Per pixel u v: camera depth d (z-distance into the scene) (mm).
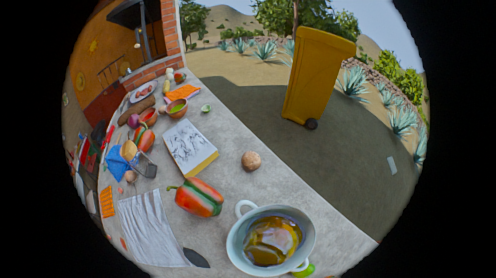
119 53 884
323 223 127
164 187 198
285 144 1350
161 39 1351
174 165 250
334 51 801
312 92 1241
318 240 97
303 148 1283
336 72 918
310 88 1232
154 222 118
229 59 4689
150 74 777
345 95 2360
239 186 221
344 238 69
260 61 4303
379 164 787
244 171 249
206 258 83
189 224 143
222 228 146
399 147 738
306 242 81
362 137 1267
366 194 583
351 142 1240
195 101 480
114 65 905
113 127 324
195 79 685
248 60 4434
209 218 161
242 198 200
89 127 671
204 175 238
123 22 445
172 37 733
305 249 68
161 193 184
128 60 1098
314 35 833
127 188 157
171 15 593
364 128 1412
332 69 933
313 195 186
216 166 258
